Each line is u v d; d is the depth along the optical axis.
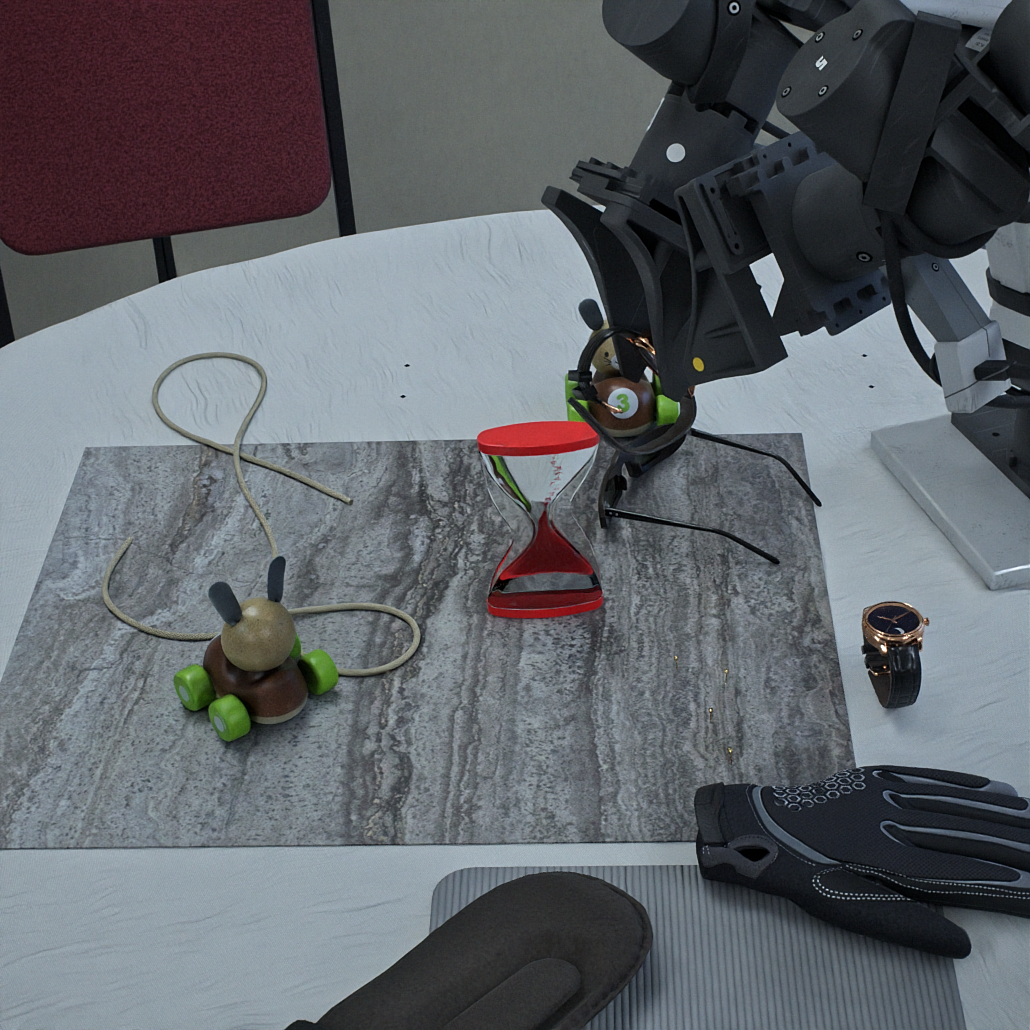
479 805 1.338
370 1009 1.158
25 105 2.318
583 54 2.903
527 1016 1.141
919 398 1.726
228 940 1.252
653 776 1.354
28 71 2.304
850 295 1.037
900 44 0.912
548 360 1.803
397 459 1.680
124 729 1.415
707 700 1.415
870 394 1.735
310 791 1.356
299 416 1.744
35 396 1.769
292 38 2.361
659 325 1.133
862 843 1.248
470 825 1.323
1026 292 1.438
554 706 1.416
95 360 1.816
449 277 1.934
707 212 1.011
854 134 0.925
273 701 1.391
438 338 1.843
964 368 0.994
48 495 1.661
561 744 1.384
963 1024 1.169
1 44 2.286
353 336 1.852
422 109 2.869
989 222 0.949
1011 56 0.944
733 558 1.548
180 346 1.847
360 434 1.717
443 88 2.862
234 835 1.324
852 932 1.230
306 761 1.380
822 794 1.285
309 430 1.726
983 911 1.245
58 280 2.834
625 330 1.158
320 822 1.331
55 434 1.735
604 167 1.119
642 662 1.451
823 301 1.025
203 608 1.525
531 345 1.826
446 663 1.460
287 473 1.663
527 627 1.490
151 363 1.823
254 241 2.897
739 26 1.080
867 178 0.949
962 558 1.540
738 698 1.415
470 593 1.526
